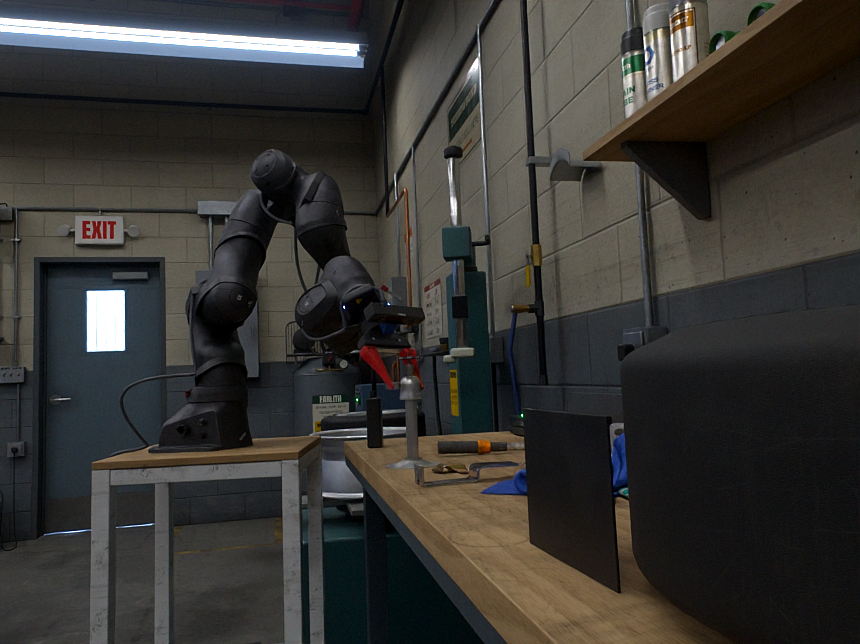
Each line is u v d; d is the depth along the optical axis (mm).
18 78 5402
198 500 5398
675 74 1243
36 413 5210
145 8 5655
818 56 1016
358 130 5945
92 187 5442
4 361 5200
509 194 2543
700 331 434
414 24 4166
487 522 779
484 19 2732
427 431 4069
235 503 5454
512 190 2510
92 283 5499
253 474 1422
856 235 1034
